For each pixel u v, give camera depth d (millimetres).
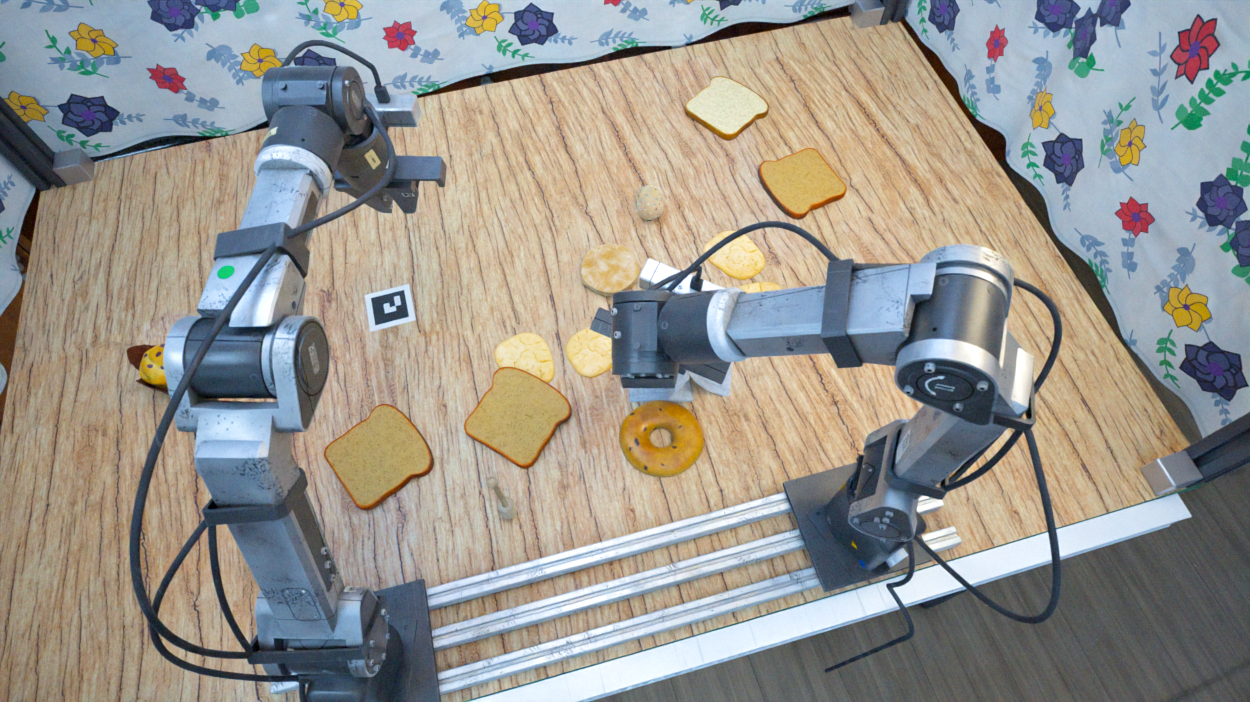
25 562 836
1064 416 911
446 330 982
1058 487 867
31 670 780
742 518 833
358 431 899
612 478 879
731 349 553
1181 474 835
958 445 552
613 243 1050
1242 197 776
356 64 1120
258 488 506
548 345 969
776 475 879
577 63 1408
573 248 1046
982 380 439
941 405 478
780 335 519
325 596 591
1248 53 723
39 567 833
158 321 995
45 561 837
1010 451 890
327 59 1108
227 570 830
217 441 500
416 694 742
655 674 776
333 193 1102
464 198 1094
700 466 885
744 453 893
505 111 1182
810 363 952
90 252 1054
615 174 1113
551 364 948
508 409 907
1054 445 893
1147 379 1938
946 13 1179
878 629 1643
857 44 1251
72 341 981
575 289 1012
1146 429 901
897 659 1611
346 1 1033
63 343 979
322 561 586
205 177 1121
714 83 1191
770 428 908
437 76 1190
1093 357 951
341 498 871
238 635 590
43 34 973
